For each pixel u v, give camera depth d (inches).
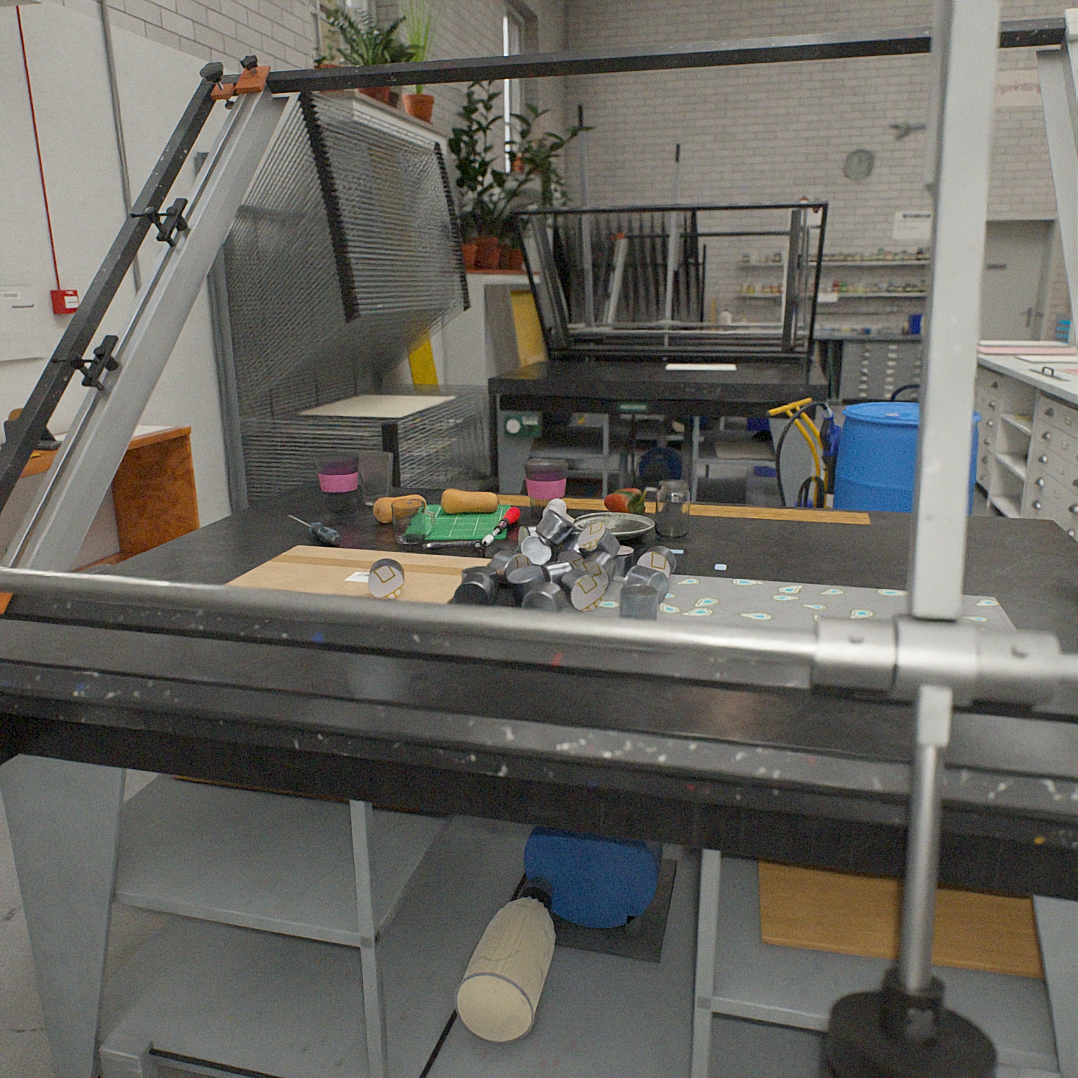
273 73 71.31
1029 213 395.20
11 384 127.25
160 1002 65.57
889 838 43.63
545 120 371.20
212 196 65.11
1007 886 42.83
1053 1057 45.24
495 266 311.32
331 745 47.80
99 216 141.69
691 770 36.60
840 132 404.65
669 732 42.84
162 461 144.00
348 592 62.01
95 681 43.45
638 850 69.03
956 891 56.79
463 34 292.77
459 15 288.26
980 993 49.29
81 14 135.64
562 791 47.39
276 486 179.29
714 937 48.15
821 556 69.88
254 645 53.45
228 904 56.79
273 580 64.63
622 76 420.33
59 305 133.15
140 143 149.68
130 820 65.78
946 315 31.84
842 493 141.07
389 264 200.87
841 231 415.25
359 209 184.58
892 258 413.08
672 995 65.87
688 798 43.51
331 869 60.11
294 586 63.32
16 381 128.06
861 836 43.96
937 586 31.99
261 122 70.62
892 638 32.15
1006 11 377.83
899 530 76.97
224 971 68.48
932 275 32.41
